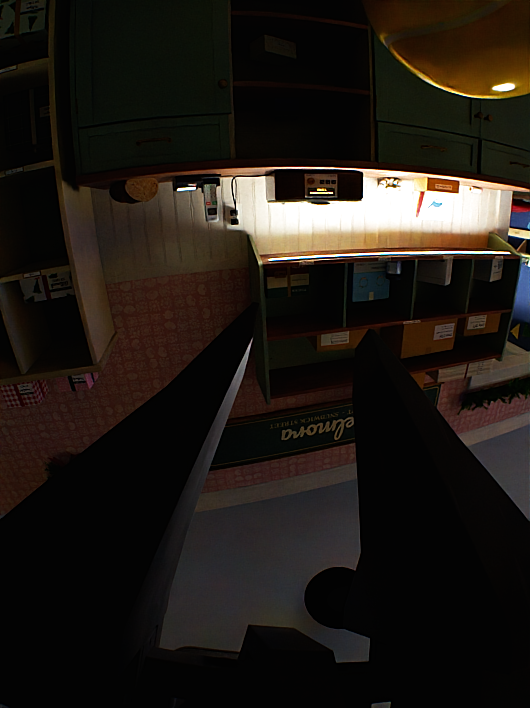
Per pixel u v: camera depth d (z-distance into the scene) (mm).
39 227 1193
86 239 1149
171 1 733
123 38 753
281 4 1044
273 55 1033
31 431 1547
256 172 1174
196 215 1366
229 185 1349
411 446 64
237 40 998
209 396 57
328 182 1165
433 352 1700
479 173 1230
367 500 79
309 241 1537
